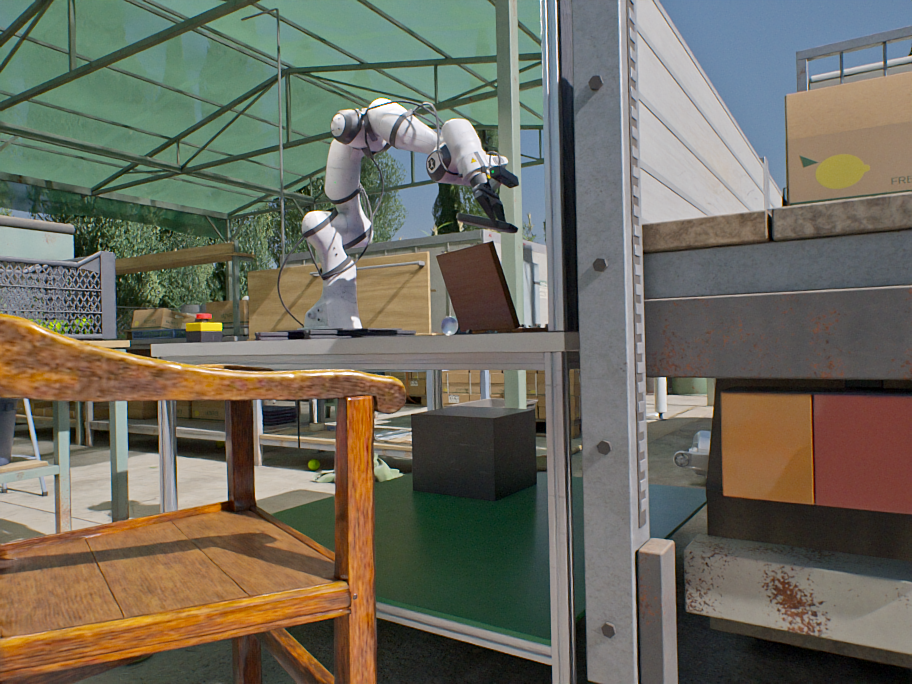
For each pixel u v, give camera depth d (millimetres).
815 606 768
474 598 1348
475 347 1221
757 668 1491
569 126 1143
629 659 788
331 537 1798
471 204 17917
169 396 788
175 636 793
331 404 6466
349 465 878
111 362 762
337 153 2131
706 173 1371
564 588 1138
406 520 1953
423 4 4947
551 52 1137
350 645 882
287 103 7156
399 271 3509
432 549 1673
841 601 754
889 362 710
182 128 8095
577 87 816
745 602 808
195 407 5008
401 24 5452
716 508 1331
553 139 1137
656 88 1056
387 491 2342
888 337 711
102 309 2207
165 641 789
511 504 2115
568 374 1158
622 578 792
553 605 1150
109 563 1001
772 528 1277
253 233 14806
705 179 1362
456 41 5647
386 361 1361
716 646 1601
